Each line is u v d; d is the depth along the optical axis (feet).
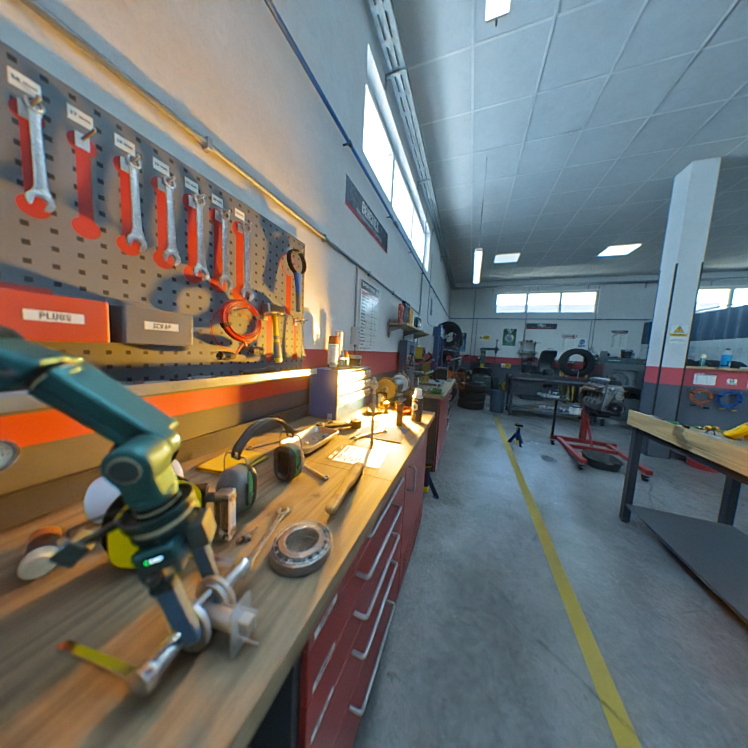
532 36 6.589
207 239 2.707
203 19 2.591
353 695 2.336
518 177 11.785
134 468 0.843
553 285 26.007
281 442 3.051
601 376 23.363
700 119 8.549
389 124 8.016
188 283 2.566
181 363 2.566
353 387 5.523
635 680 3.301
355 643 2.268
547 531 6.060
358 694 2.476
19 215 1.597
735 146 9.514
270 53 3.391
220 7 2.738
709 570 4.495
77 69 1.838
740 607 3.828
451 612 4.039
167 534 0.914
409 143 9.248
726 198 12.437
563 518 6.592
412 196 11.670
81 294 1.876
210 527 1.052
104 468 0.832
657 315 11.506
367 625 2.567
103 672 0.980
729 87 7.531
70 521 1.754
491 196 13.296
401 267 10.013
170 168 2.337
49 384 0.854
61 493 1.874
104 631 1.115
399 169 9.753
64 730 0.832
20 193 1.593
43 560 1.347
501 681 3.216
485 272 25.494
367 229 6.703
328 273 5.151
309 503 2.101
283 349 3.945
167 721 0.863
